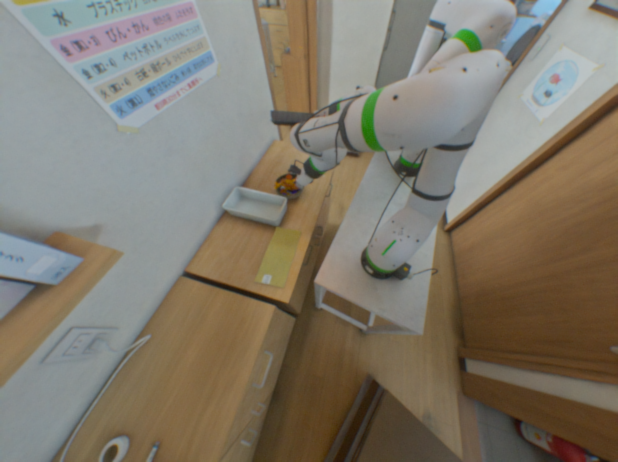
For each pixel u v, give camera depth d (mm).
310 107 2097
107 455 490
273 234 870
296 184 870
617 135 826
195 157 702
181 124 620
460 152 453
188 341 636
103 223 480
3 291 306
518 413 900
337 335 1413
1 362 278
